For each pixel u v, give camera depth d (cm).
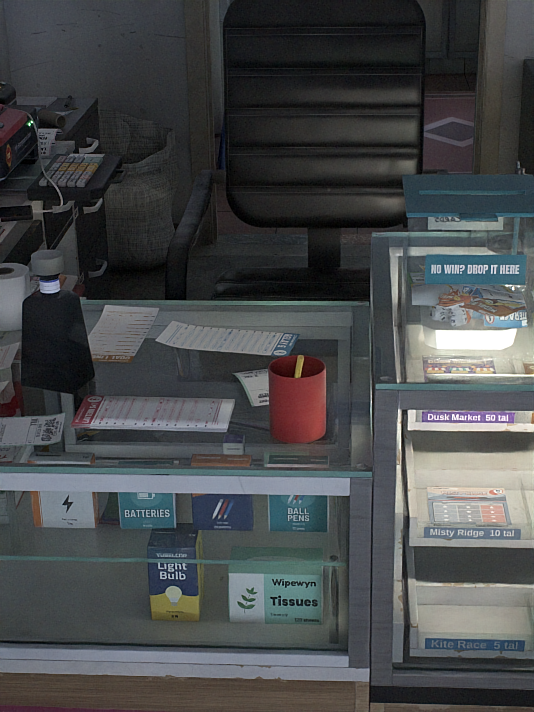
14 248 265.3
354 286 291.4
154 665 160.6
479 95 449.2
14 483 151.7
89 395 167.1
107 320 191.8
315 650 159.4
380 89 298.8
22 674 162.5
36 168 280.4
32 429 159.5
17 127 271.4
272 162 304.9
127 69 449.2
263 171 305.5
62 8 442.5
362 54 297.0
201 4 438.0
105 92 452.9
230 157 305.6
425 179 154.1
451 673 158.8
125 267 445.9
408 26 295.0
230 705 162.3
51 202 291.9
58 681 162.6
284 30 297.5
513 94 443.7
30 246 273.4
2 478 151.6
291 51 297.9
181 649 160.1
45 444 155.7
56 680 162.6
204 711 162.9
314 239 317.0
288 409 153.0
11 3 443.0
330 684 160.0
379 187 305.3
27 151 280.1
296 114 302.3
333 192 306.3
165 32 443.4
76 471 150.6
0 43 439.3
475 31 732.5
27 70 451.7
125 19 442.6
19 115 275.2
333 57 297.7
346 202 306.1
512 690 158.4
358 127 301.6
